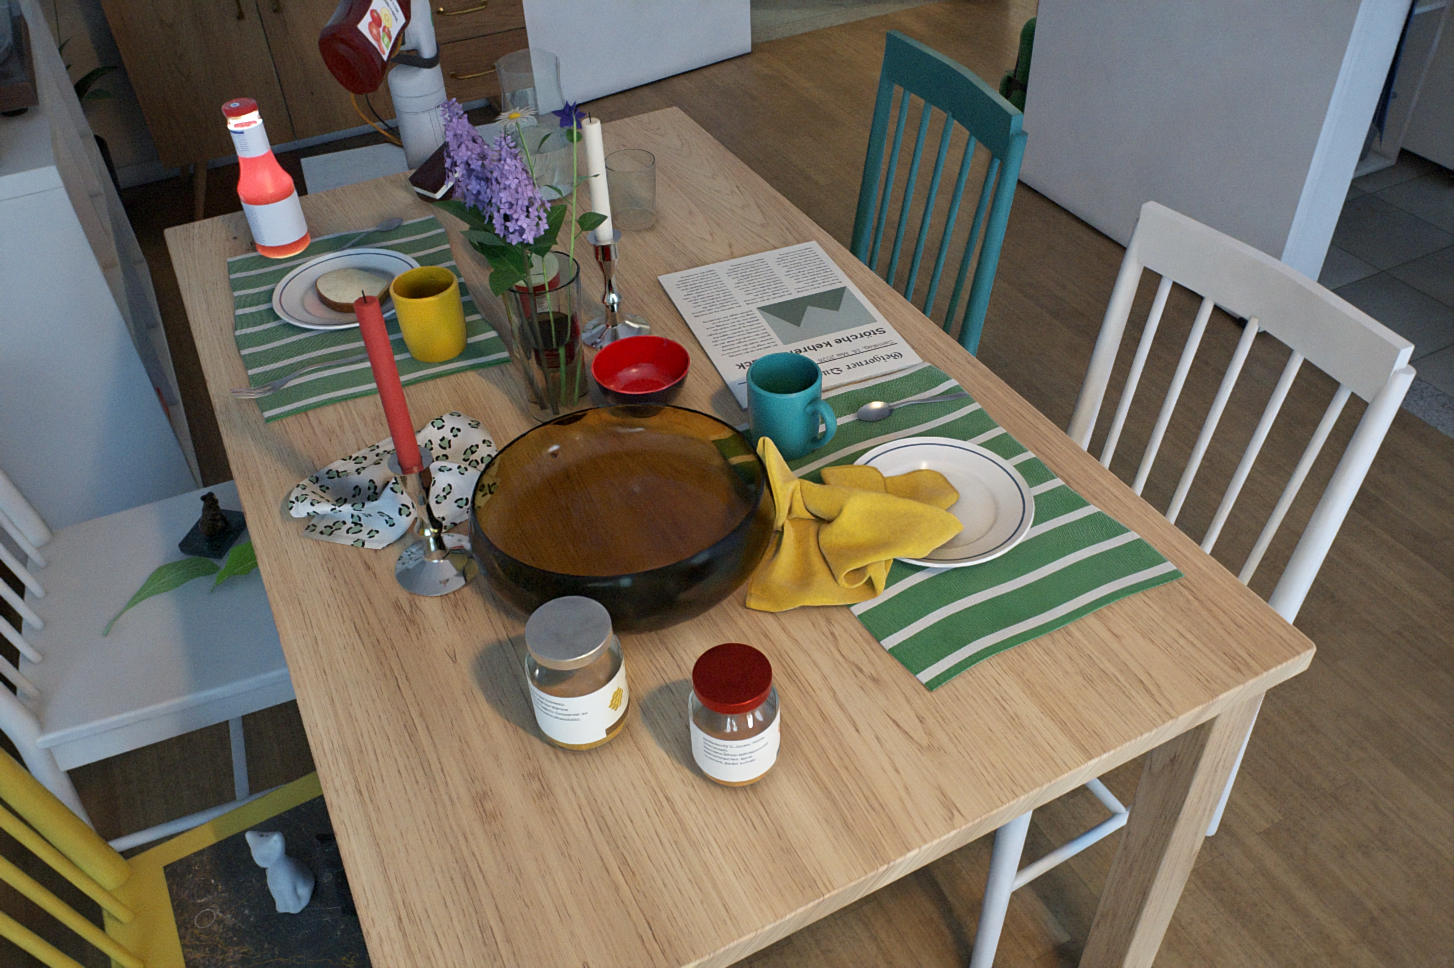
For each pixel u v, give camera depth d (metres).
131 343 2.109
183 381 2.749
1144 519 1.205
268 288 1.607
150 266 3.162
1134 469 2.398
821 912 0.911
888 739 1.009
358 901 0.911
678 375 1.385
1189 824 1.243
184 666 1.486
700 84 3.967
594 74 3.837
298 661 1.099
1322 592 2.125
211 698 1.462
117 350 2.104
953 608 1.119
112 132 3.428
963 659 1.069
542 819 0.961
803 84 3.938
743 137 3.643
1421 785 1.815
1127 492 1.237
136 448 2.230
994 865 1.423
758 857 0.928
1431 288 2.869
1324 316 1.278
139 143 3.479
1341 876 1.704
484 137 2.261
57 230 1.943
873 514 1.163
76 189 2.271
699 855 0.931
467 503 1.254
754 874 0.917
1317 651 2.022
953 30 4.261
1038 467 1.267
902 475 1.254
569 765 1.000
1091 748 0.995
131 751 1.947
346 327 1.490
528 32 3.626
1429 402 2.532
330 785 0.993
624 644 1.101
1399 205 3.184
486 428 1.358
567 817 0.961
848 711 1.033
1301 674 1.986
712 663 0.938
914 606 1.122
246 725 1.979
